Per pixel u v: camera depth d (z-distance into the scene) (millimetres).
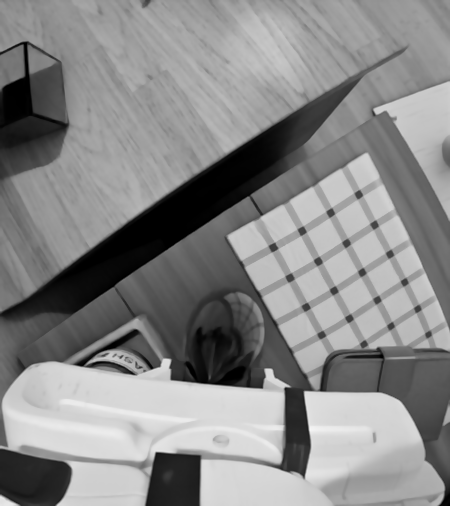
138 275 346
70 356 357
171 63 369
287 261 332
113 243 552
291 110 367
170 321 349
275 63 361
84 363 355
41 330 448
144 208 390
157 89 374
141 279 346
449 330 330
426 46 1107
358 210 322
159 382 201
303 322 338
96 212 394
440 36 1095
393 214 320
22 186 397
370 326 334
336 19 350
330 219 325
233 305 279
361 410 188
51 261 404
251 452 145
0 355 358
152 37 367
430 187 316
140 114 378
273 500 91
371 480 140
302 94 363
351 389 316
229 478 97
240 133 373
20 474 96
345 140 318
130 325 327
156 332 343
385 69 1133
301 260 331
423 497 136
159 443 145
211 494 90
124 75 374
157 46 368
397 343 333
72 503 87
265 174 1210
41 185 395
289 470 140
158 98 375
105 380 194
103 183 390
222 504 86
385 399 200
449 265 323
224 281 341
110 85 377
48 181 394
